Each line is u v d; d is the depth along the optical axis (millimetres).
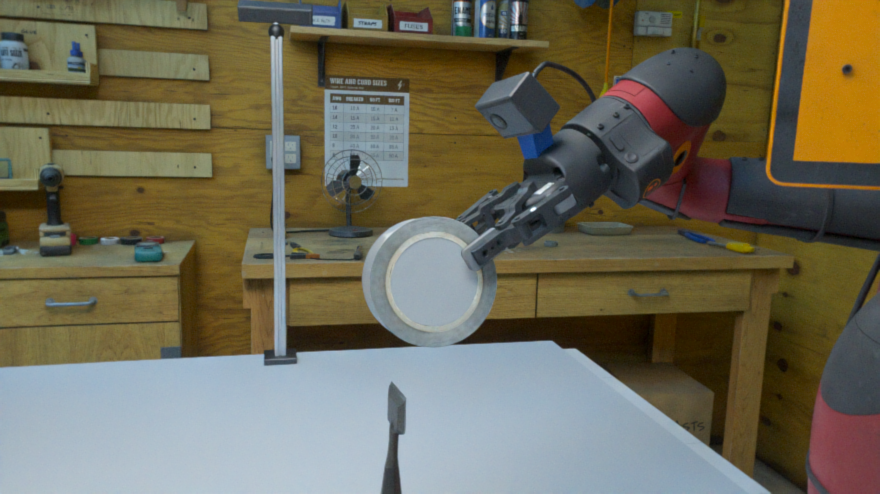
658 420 1104
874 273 543
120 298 1876
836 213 766
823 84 483
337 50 2279
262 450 958
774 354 2663
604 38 2477
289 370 1268
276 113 1240
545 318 2611
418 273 602
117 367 1263
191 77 2176
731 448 2206
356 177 2150
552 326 2624
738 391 2176
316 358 1336
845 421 470
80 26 2069
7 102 2078
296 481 878
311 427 1033
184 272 2018
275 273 1283
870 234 768
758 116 2668
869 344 439
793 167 497
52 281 1832
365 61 2305
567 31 2442
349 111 2320
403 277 599
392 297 596
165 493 844
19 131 2080
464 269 613
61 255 1953
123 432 1004
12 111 2084
